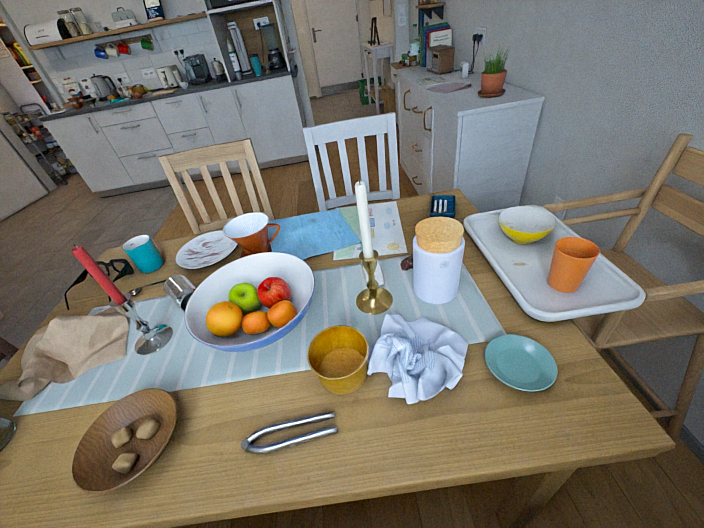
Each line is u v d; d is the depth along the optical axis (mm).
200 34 3256
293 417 563
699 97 864
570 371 553
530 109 1488
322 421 550
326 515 1055
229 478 502
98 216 3287
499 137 1559
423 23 2816
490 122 1510
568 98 1329
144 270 976
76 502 508
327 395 586
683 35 877
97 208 3462
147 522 474
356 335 607
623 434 469
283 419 563
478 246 827
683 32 876
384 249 901
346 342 638
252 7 3002
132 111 3102
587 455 456
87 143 3250
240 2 2709
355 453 503
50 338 723
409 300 736
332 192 1554
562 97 1362
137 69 3398
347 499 494
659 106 972
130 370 698
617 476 1021
